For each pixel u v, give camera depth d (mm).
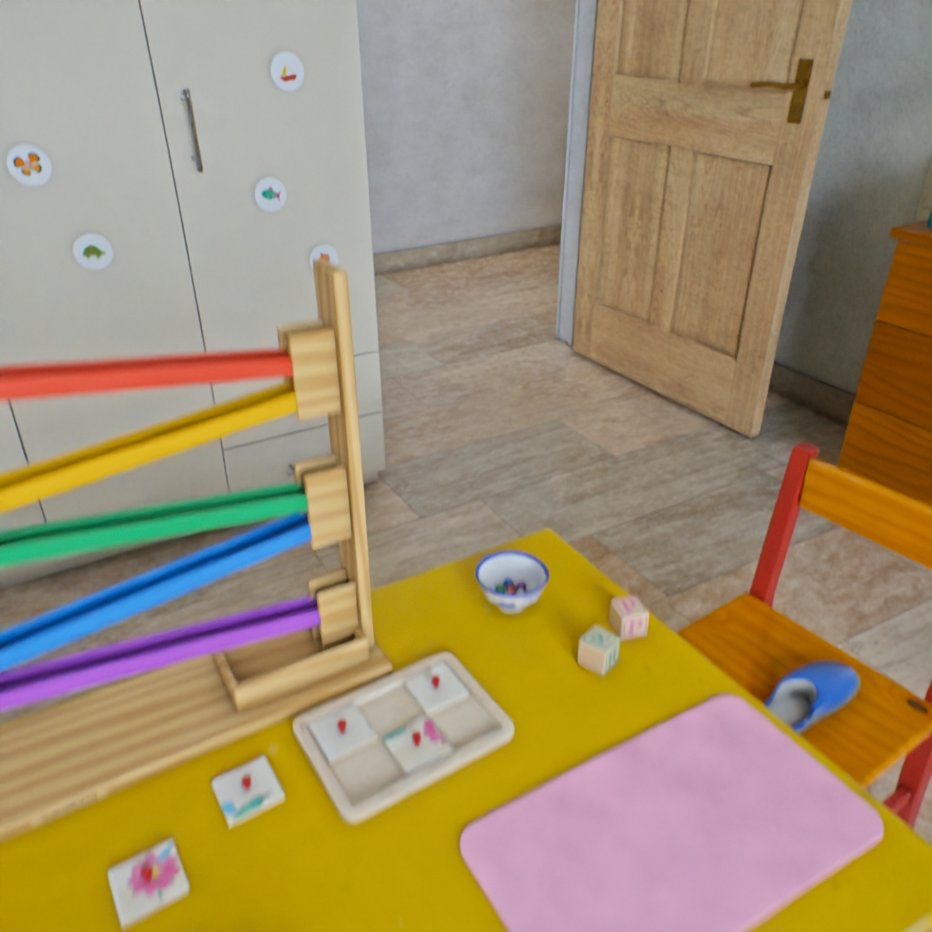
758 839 879
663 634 1150
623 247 2979
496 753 972
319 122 1896
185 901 826
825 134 2640
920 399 2069
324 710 1013
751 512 2332
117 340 1868
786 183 2360
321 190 1960
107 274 1803
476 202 4405
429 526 2265
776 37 2299
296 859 860
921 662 1829
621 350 3107
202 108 1765
